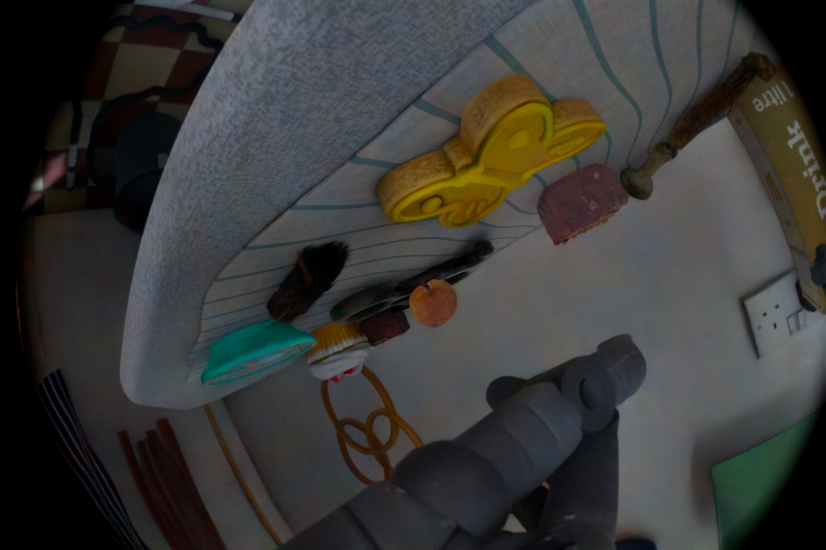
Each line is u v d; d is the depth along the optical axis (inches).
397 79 2.91
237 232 4.07
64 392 22.67
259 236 4.36
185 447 37.49
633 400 17.25
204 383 7.76
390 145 3.87
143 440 30.78
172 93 30.86
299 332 8.91
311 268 5.46
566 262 18.68
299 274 5.71
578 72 3.85
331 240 5.81
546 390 2.24
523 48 3.02
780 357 12.11
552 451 1.98
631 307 17.00
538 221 13.36
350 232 5.90
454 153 4.28
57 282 30.05
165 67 27.75
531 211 11.08
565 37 3.01
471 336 22.33
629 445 17.45
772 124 6.44
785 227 7.99
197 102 2.67
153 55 25.14
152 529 27.29
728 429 13.96
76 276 33.06
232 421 44.83
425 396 24.83
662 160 9.55
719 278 14.15
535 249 19.52
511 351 21.01
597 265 17.77
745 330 13.43
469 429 2.18
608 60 3.76
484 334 21.84
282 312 6.63
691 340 15.27
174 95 31.27
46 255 29.22
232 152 2.79
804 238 6.40
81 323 31.83
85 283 34.09
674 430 15.90
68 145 25.46
